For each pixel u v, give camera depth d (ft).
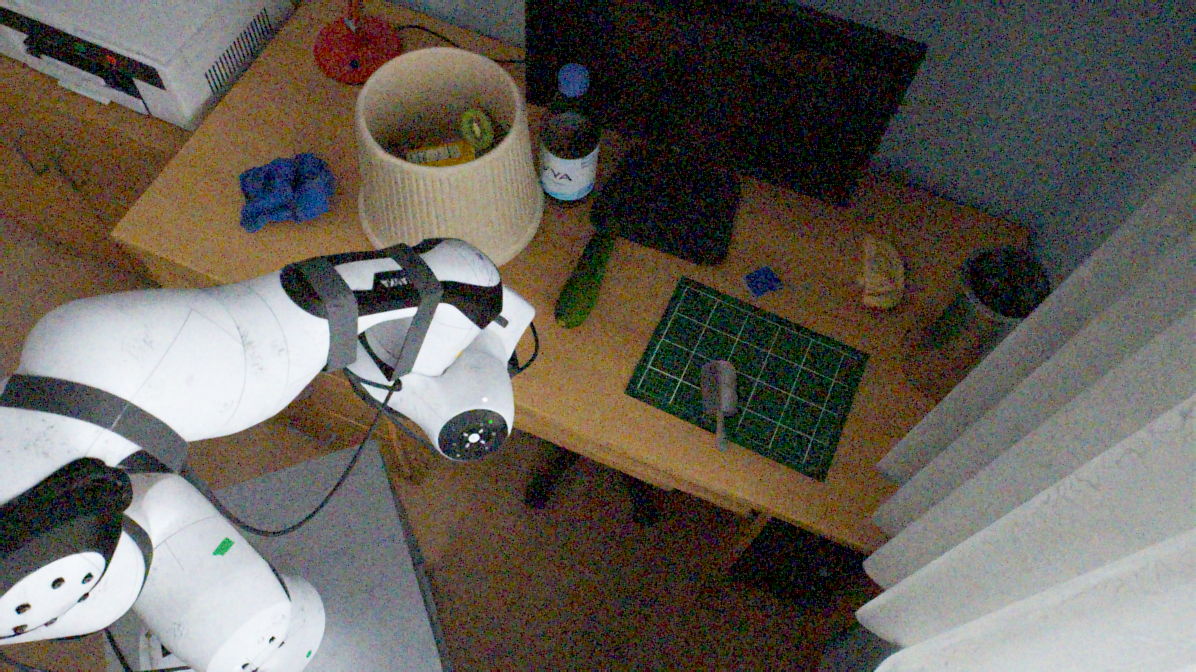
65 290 7.016
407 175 3.778
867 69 3.581
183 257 4.406
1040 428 2.145
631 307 4.415
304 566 3.911
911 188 4.867
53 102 5.063
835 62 3.609
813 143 4.017
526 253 4.530
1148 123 3.918
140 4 4.669
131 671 3.674
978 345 3.776
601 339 4.321
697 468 4.038
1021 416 2.608
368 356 2.780
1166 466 1.899
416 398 2.797
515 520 6.352
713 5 3.594
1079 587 1.868
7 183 6.368
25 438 1.759
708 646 6.020
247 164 4.694
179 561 2.649
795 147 4.077
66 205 6.262
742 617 5.913
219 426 2.087
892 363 4.349
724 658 5.990
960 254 4.678
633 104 4.226
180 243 4.443
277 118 4.850
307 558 3.928
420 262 2.562
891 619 2.984
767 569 5.542
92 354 1.795
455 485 6.449
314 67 5.036
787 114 3.930
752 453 4.087
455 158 4.361
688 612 6.118
